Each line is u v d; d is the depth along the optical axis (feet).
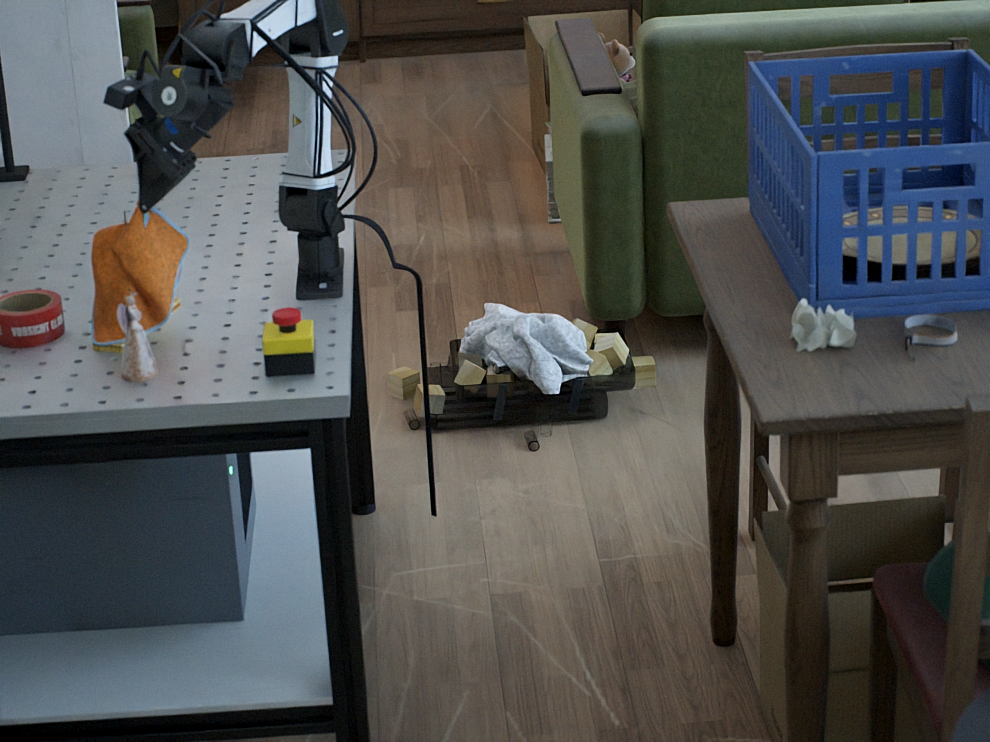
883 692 9.676
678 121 14.996
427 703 11.592
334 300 10.657
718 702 11.468
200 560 10.764
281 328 9.804
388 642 12.209
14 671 10.534
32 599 10.793
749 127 10.934
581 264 15.650
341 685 10.173
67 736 10.226
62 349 10.225
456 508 13.725
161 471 10.571
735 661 11.848
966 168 11.081
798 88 10.892
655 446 14.441
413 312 16.891
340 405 9.602
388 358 16.054
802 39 14.848
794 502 9.125
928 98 10.960
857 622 10.227
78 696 10.294
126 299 9.813
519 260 17.866
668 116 14.977
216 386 9.730
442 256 18.038
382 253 18.172
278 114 22.198
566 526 13.428
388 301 17.135
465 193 19.544
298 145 10.630
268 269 11.110
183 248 10.296
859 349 9.382
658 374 15.554
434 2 23.670
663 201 15.215
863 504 11.001
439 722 11.412
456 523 13.533
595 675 11.781
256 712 10.202
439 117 21.825
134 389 9.740
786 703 9.541
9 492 10.566
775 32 14.842
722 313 9.839
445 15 23.733
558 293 17.130
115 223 11.905
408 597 12.682
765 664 11.101
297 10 10.262
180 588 10.816
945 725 8.309
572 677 11.773
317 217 10.664
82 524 10.653
